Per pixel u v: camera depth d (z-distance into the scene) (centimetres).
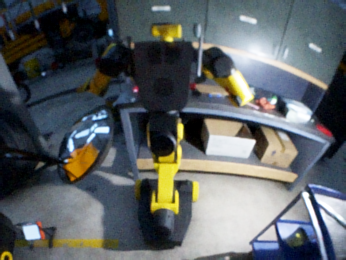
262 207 160.0
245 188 168.9
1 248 80.3
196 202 161.4
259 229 150.6
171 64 37.4
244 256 141.0
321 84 68.6
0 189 151.1
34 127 162.0
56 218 158.0
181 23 53.7
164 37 36.0
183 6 39.0
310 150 119.0
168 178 118.3
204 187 168.5
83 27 280.9
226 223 152.9
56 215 159.3
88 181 174.8
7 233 87.1
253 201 162.6
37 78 578.6
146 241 132.8
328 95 94.7
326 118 125.0
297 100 112.7
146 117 163.0
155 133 63.2
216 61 39.1
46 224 155.8
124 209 159.4
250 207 159.8
